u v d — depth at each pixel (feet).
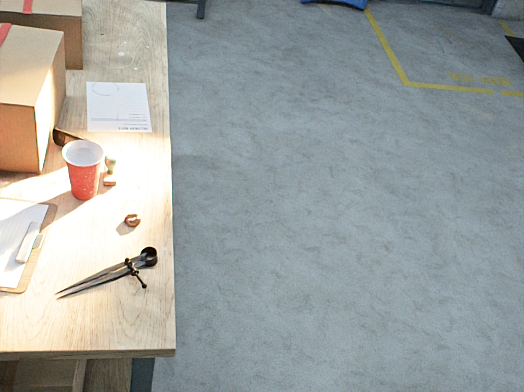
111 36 5.708
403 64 12.136
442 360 6.923
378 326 7.107
